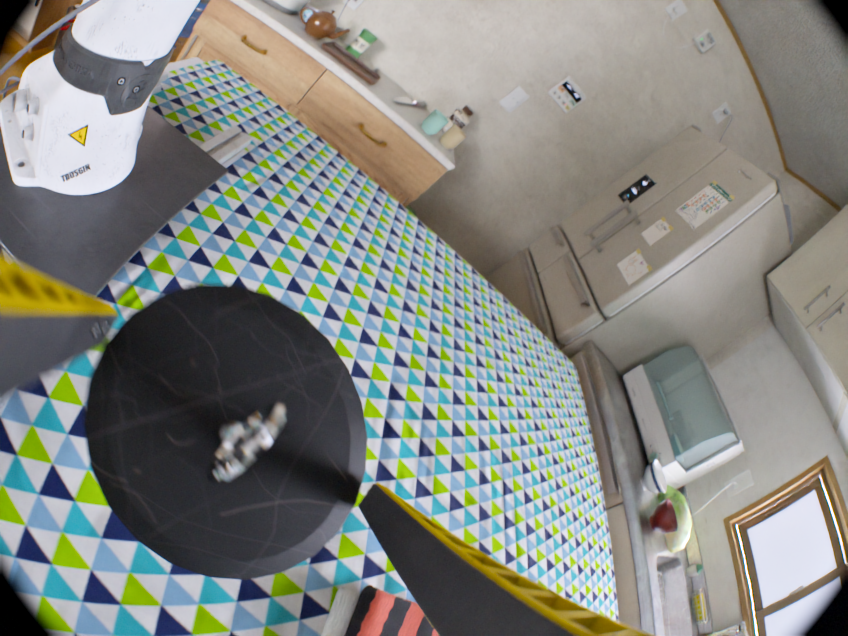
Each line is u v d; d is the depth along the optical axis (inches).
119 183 11.32
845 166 32.58
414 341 24.08
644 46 47.59
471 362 27.69
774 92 42.39
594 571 23.49
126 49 6.90
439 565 2.62
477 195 70.19
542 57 52.21
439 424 21.29
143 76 8.29
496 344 32.34
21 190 7.30
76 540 5.78
